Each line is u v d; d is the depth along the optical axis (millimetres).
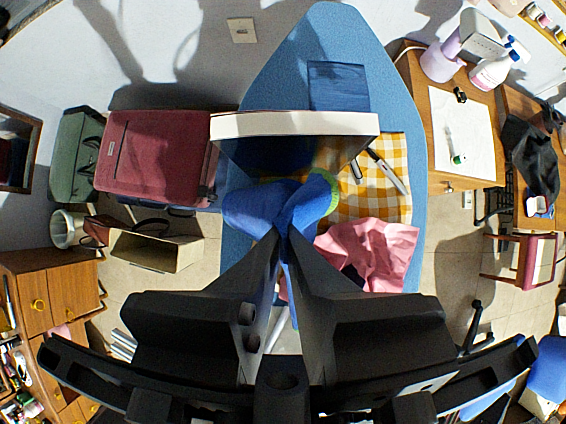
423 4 411
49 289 749
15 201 814
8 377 479
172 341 51
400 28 534
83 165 1118
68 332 853
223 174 1030
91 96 1005
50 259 881
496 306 1203
